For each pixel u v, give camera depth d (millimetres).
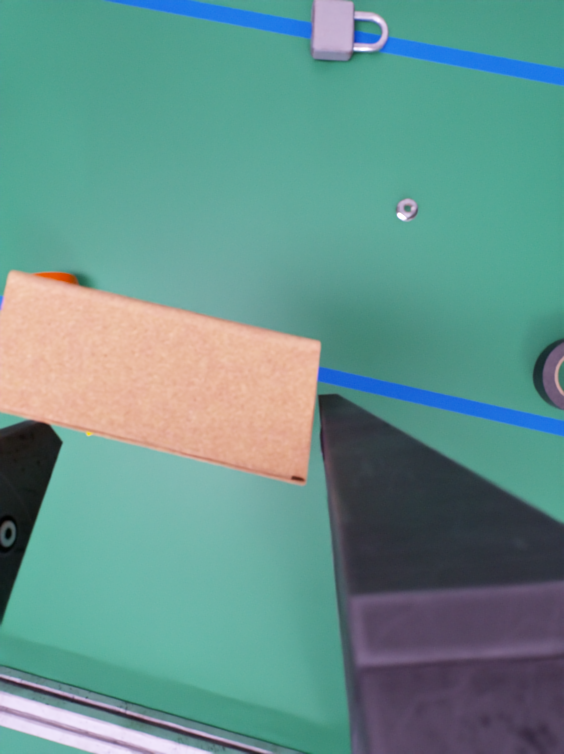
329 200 412
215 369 104
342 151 409
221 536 439
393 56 401
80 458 445
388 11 399
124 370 105
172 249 426
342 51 389
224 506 437
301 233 416
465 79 397
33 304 106
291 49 407
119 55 419
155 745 424
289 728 445
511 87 395
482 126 399
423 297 411
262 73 410
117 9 416
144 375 105
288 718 444
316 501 429
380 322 415
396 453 76
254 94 412
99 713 435
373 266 413
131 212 426
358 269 414
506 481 415
